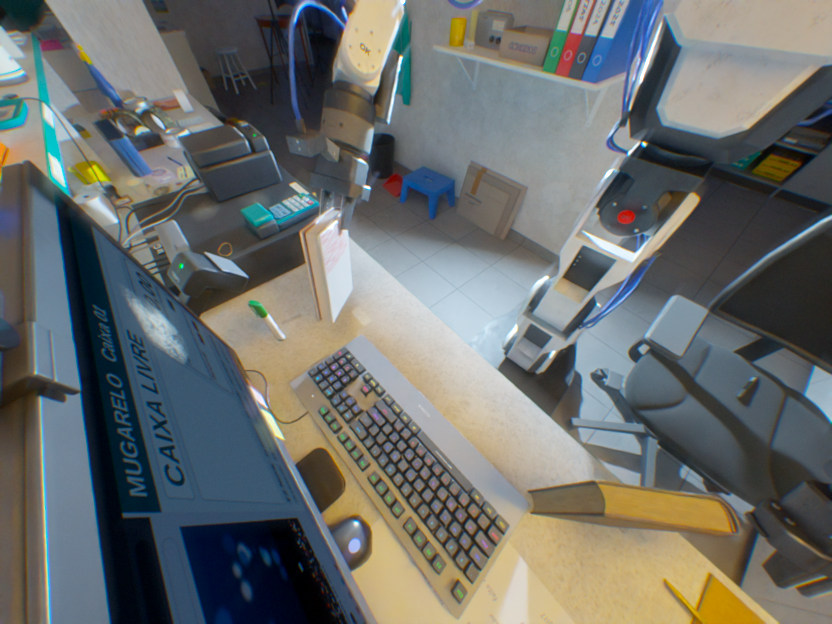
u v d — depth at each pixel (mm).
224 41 4137
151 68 1469
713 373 900
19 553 83
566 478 460
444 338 623
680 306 827
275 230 669
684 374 897
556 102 1398
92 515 102
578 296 765
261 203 759
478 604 372
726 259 1923
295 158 2815
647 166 500
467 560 376
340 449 469
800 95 342
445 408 529
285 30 4491
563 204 1637
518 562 397
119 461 131
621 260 623
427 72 1876
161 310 305
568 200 1603
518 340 1021
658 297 1715
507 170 1800
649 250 582
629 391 894
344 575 308
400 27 1829
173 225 667
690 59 375
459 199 2178
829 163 2085
